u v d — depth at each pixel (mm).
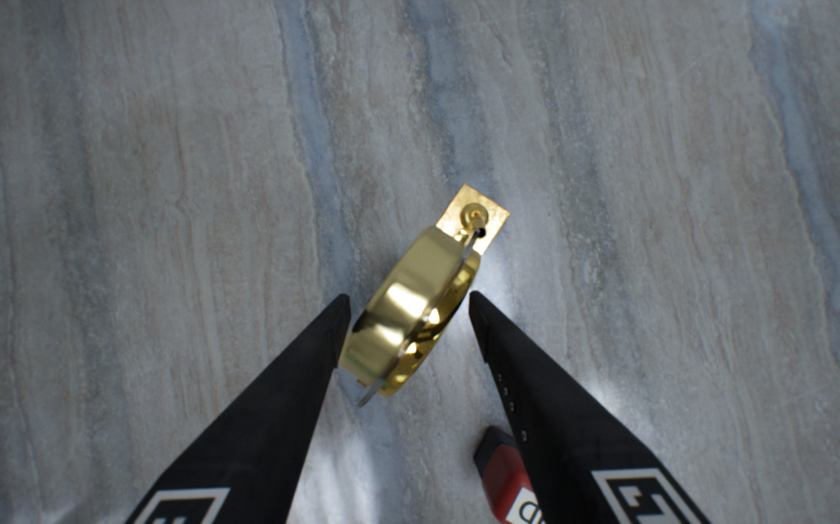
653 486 57
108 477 265
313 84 290
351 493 271
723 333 290
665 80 302
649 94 301
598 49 302
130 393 270
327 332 117
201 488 58
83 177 279
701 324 290
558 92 298
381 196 287
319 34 293
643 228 293
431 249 154
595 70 301
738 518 281
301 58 291
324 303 279
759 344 291
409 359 142
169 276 276
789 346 292
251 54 290
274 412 76
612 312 288
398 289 142
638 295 290
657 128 299
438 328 140
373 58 294
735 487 283
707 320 290
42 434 265
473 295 150
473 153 292
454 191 289
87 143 280
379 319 142
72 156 279
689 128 301
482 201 286
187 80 287
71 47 285
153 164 281
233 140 285
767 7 310
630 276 290
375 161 288
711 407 286
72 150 280
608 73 301
